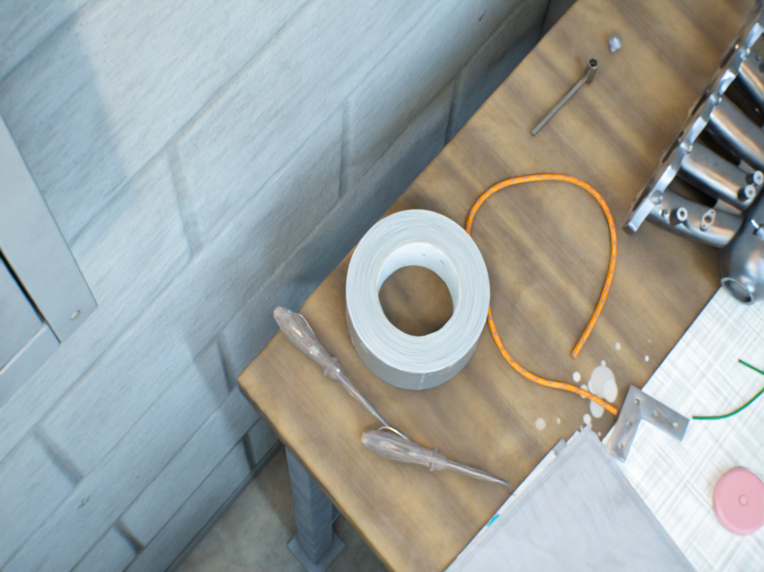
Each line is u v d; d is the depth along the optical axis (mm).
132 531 1483
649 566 993
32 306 652
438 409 1032
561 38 1153
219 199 1024
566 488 1010
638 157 1117
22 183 533
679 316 1070
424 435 1024
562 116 1127
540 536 998
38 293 615
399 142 1357
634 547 998
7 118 686
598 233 1091
